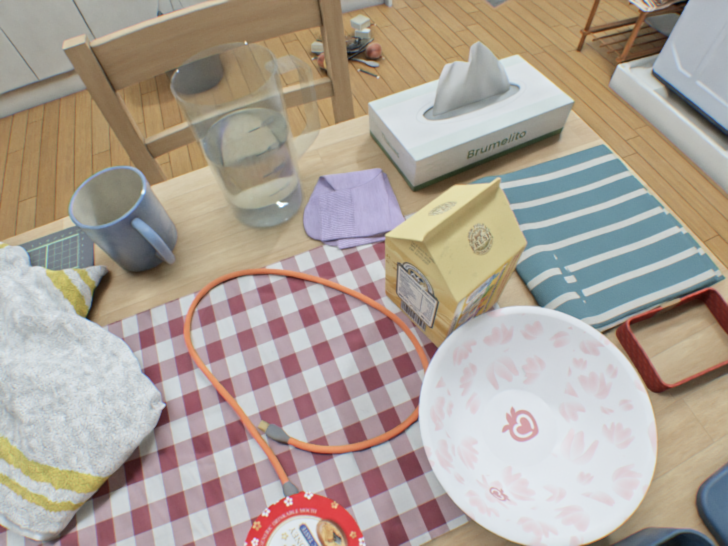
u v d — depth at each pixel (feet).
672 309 1.312
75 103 5.839
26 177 5.076
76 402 1.092
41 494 1.026
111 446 1.063
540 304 1.324
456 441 1.049
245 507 1.075
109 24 5.387
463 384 1.126
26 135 5.531
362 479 1.102
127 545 1.030
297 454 1.143
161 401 1.180
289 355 1.296
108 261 1.517
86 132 5.461
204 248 1.526
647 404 0.956
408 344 1.298
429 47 6.045
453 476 0.922
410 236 1.000
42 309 1.334
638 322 1.296
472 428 1.109
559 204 1.539
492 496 0.949
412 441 1.148
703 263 1.375
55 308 1.361
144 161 2.299
